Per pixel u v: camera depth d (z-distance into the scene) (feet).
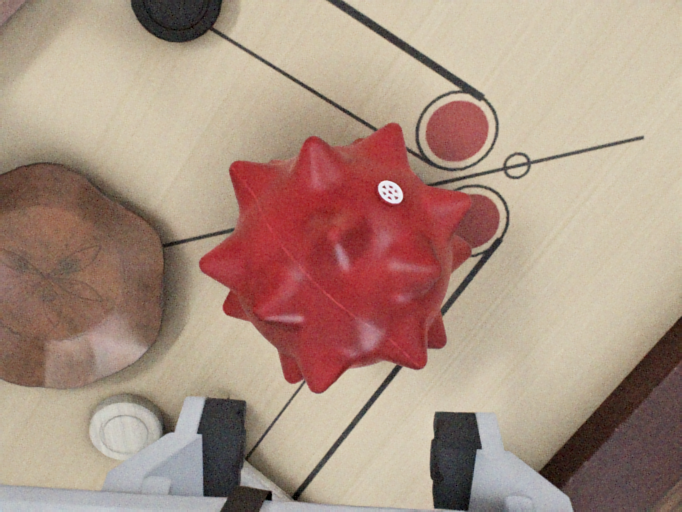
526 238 1.209
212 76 1.070
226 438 0.676
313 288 0.927
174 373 1.259
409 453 1.363
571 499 1.353
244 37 1.052
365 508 0.567
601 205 1.197
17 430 1.280
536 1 1.063
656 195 1.197
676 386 1.271
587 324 1.283
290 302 0.925
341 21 1.053
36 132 1.082
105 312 1.200
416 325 0.966
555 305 1.263
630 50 1.101
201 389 1.275
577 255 1.229
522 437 1.369
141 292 1.172
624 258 1.238
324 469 1.363
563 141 1.149
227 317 1.224
